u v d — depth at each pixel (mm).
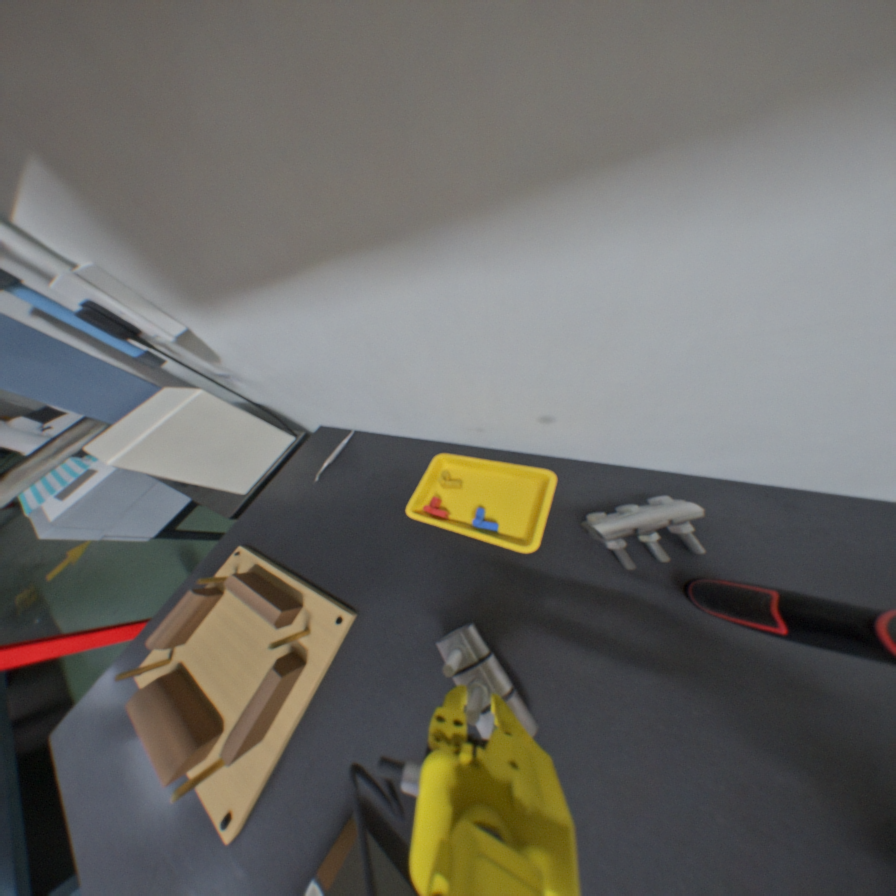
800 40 60
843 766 142
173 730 229
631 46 67
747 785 148
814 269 96
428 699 214
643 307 127
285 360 305
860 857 127
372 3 72
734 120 72
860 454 174
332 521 361
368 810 187
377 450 422
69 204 176
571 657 202
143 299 266
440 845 81
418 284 153
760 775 148
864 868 125
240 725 210
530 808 92
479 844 72
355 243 140
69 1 89
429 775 102
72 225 195
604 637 203
